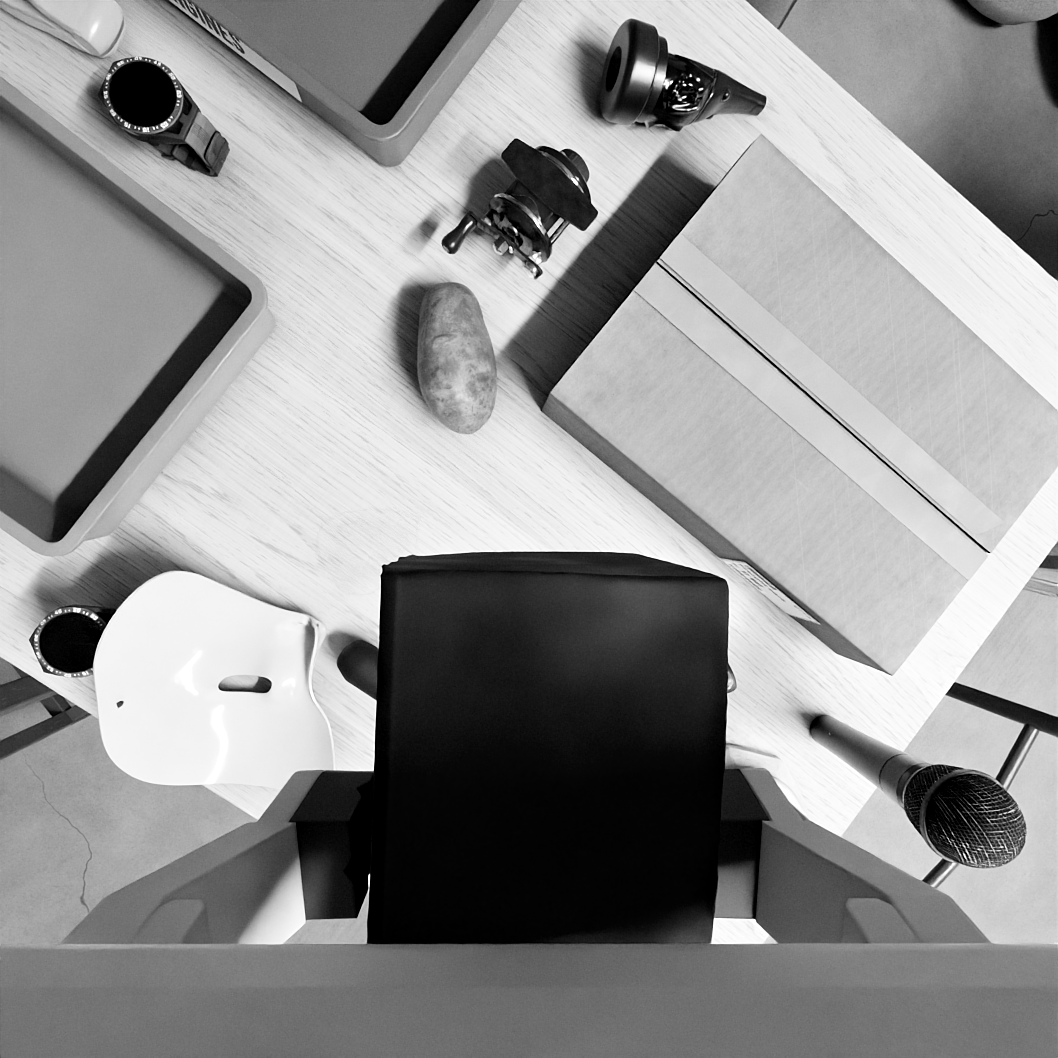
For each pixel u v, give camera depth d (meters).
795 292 0.392
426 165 0.429
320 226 0.424
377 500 0.438
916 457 0.405
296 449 0.430
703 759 0.086
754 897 0.093
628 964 0.056
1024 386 0.411
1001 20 1.294
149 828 1.264
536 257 0.406
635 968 0.056
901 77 1.343
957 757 1.442
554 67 0.435
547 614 0.081
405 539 0.441
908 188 0.466
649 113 0.414
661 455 0.389
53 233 0.405
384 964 0.056
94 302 0.410
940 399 0.406
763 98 0.436
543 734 0.082
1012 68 1.368
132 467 0.369
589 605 0.082
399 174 0.428
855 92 1.334
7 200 0.401
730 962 0.056
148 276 0.412
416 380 0.436
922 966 0.056
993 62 1.363
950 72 1.354
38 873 1.247
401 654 0.079
